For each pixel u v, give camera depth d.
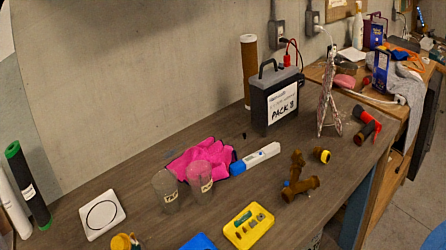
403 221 1.508
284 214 0.615
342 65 1.235
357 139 0.779
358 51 1.442
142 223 0.642
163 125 0.933
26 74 0.572
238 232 0.589
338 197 0.628
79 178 0.783
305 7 1.203
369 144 0.770
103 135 0.799
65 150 0.725
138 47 0.783
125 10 0.716
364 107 0.948
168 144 0.914
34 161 0.659
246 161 0.759
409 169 1.765
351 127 0.856
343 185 0.656
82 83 0.703
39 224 0.616
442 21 2.326
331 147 0.787
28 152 0.638
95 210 0.687
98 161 0.813
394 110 0.905
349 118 0.901
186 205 0.678
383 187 1.467
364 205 1.013
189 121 1.000
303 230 0.570
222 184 0.725
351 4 1.442
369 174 0.945
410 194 1.671
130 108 0.832
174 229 0.618
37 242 0.589
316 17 1.202
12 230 0.618
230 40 0.997
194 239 0.577
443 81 1.647
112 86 0.769
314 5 1.241
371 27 1.362
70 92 0.686
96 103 0.752
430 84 1.470
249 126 0.940
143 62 0.811
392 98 0.979
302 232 0.566
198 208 0.665
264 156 0.775
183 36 0.869
